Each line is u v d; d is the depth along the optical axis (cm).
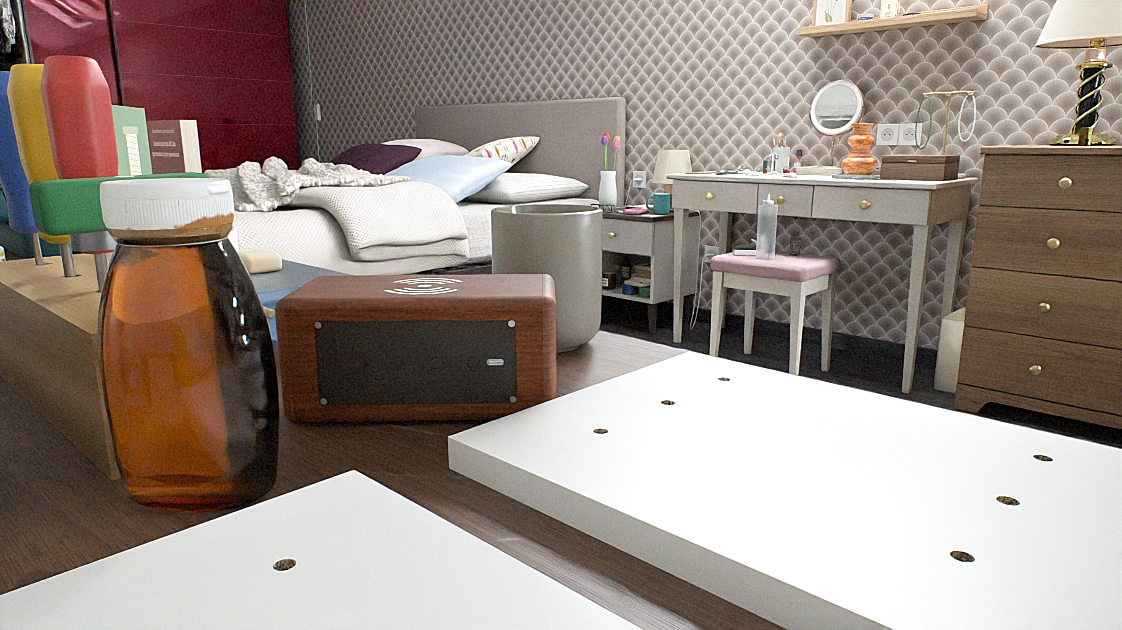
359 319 39.8
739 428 36.5
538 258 52.0
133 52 519.6
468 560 25.2
